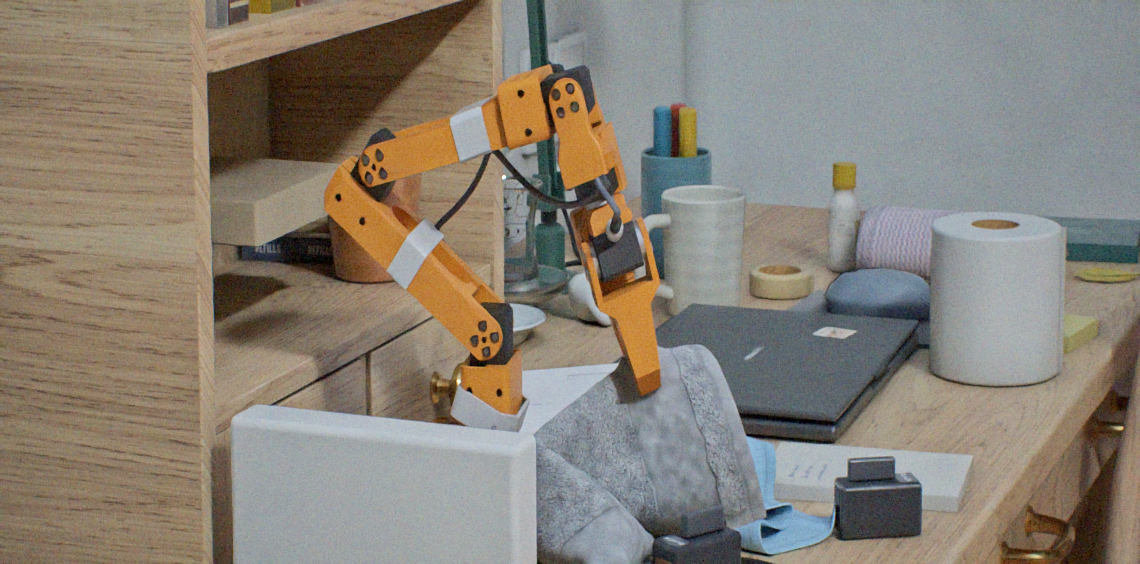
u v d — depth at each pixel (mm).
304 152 2185
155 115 1681
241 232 1846
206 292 1695
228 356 1853
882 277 2452
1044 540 2275
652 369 1759
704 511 1750
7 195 1729
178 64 1670
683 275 2471
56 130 1709
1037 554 2108
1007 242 2227
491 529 1629
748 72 3191
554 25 2812
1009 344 2239
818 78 3159
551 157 2608
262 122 2181
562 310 2520
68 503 1744
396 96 2147
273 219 1864
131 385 1714
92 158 1702
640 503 1783
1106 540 2352
